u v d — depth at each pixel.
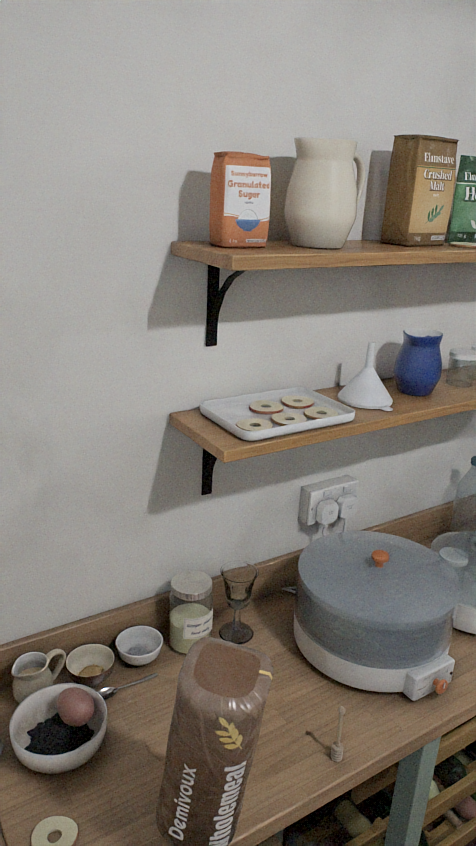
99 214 1.049
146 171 1.068
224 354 1.271
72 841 0.946
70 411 1.135
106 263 1.082
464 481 1.867
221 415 1.232
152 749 1.112
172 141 1.075
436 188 1.240
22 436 1.102
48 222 1.010
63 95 0.963
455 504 1.845
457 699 1.256
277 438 1.144
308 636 1.296
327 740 1.148
